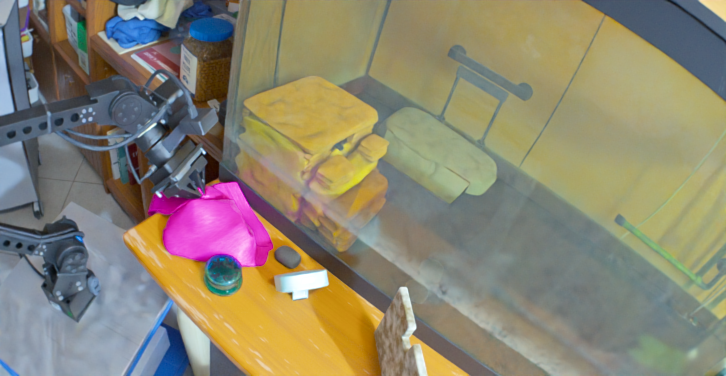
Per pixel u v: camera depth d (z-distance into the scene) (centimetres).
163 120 65.9
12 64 109.3
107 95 54.5
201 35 94.6
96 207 159.1
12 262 125.2
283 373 60.7
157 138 65.3
